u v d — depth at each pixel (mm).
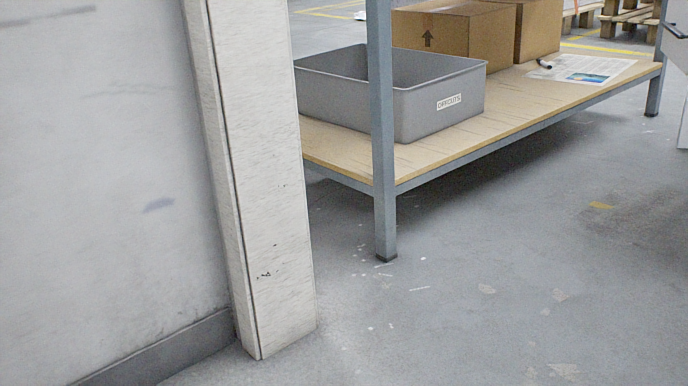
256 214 1078
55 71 879
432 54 1936
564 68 2277
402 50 2027
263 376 1155
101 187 976
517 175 1935
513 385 1093
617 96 2636
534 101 1924
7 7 816
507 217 1680
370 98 1343
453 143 1626
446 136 1679
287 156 1087
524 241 1556
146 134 1001
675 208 1669
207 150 1076
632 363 1126
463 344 1204
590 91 1987
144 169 1017
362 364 1169
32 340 973
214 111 980
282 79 1031
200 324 1179
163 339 1135
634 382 1082
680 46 1239
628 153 2045
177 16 978
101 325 1048
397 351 1197
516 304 1313
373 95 1332
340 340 1238
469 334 1231
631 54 3317
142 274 1073
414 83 2037
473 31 2117
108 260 1021
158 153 1025
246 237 1078
